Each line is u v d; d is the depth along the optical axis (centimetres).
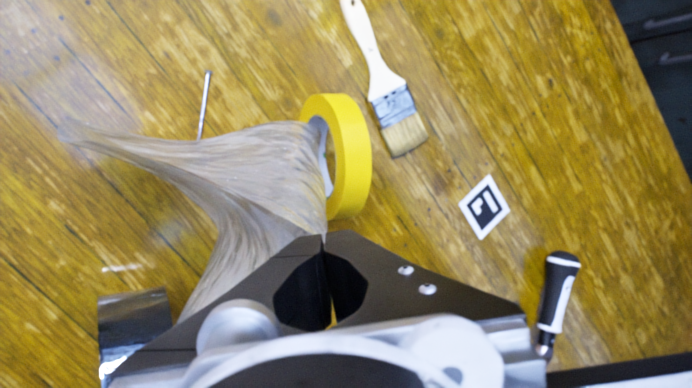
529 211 63.4
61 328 41.3
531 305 64.7
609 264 70.9
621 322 72.9
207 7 44.6
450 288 11.5
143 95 42.8
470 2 57.1
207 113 45.2
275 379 6.1
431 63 55.4
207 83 44.5
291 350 6.8
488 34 58.5
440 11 55.4
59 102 40.1
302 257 15.2
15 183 39.2
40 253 40.3
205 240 45.9
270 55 47.4
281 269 14.4
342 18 50.3
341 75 50.7
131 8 41.9
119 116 42.1
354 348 6.8
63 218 40.8
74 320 41.7
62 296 41.2
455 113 57.3
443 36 55.8
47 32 39.4
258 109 47.2
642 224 73.5
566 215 66.4
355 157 39.4
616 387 8.5
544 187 64.2
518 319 9.8
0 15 38.0
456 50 56.7
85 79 40.8
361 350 6.8
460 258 59.1
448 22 56.0
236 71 46.1
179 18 43.6
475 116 58.6
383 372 6.4
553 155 64.5
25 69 39.0
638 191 72.5
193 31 44.2
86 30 40.6
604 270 70.5
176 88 43.9
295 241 16.9
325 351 6.8
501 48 59.5
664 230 75.9
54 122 40.1
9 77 38.5
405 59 53.9
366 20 50.7
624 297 72.8
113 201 42.3
